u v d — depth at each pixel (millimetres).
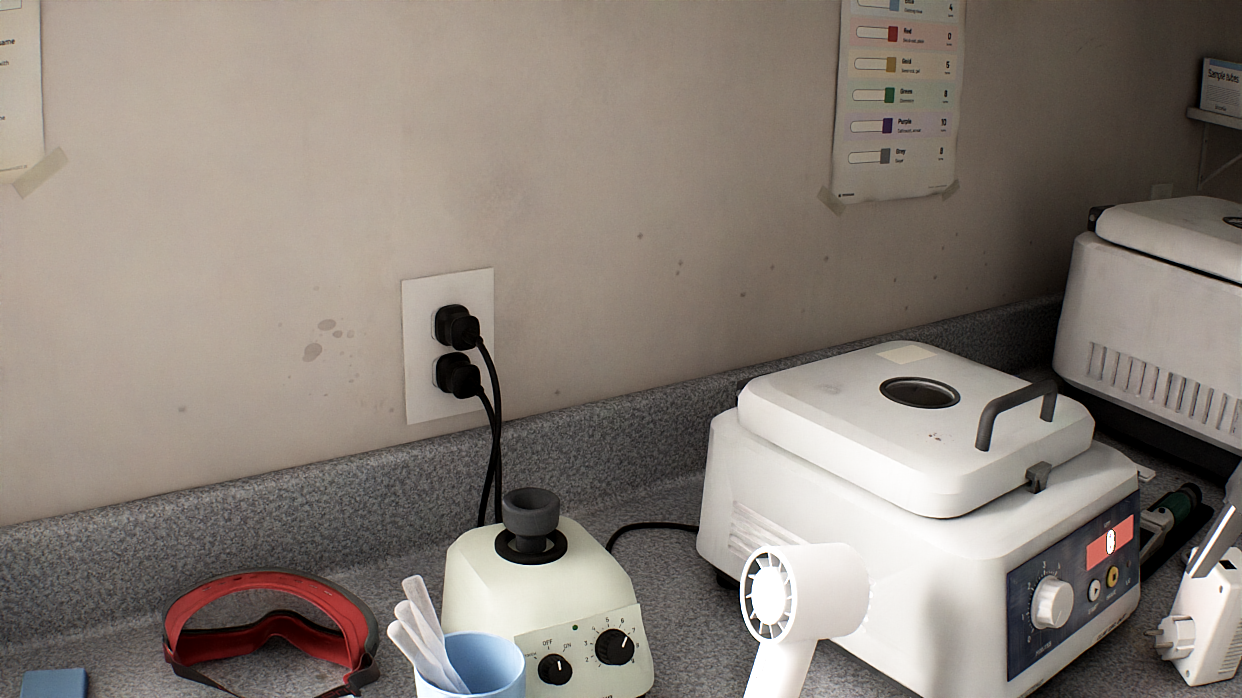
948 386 815
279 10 722
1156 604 823
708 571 896
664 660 771
